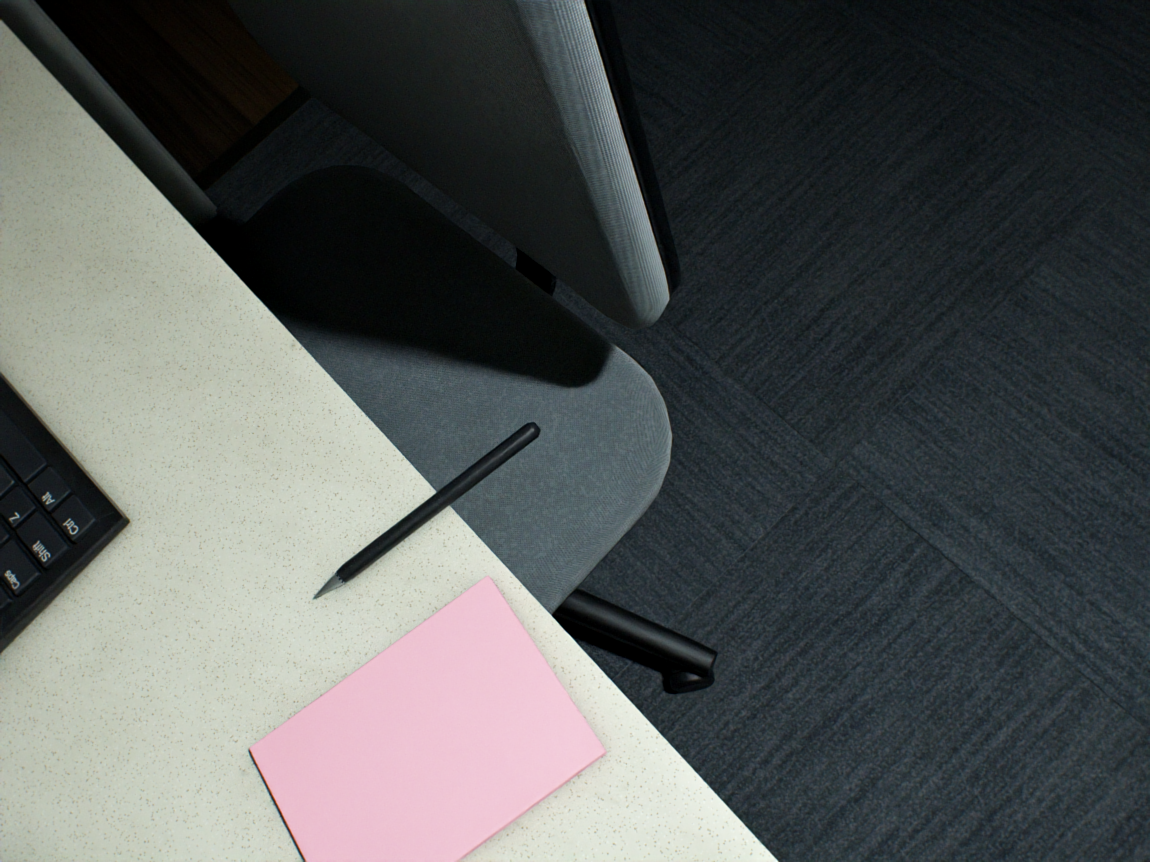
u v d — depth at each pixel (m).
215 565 0.553
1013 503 1.197
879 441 1.257
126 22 1.813
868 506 1.233
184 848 0.503
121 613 0.555
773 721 1.172
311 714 0.506
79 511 0.566
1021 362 1.252
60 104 0.702
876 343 1.301
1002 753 1.109
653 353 1.365
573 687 0.488
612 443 0.833
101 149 0.678
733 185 1.426
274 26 0.770
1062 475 1.195
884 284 1.326
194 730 0.523
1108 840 1.060
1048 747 1.102
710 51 1.513
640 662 1.229
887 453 1.250
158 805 0.513
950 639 1.161
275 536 0.551
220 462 0.574
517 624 0.498
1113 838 1.060
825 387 1.296
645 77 1.523
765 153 1.433
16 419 0.605
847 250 1.354
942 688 1.145
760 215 1.401
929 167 1.370
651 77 1.521
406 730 0.492
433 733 0.489
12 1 1.210
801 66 1.469
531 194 0.629
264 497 0.560
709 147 1.456
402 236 0.948
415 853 0.471
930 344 1.285
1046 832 1.075
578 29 0.459
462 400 0.867
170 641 0.543
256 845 0.495
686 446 1.310
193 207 1.573
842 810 1.125
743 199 1.415
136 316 0.624
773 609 1.216
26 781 0.534
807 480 1.260
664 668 1.220
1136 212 1.285
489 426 0.853
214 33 1.755
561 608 1.162
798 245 1.373
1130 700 1.100
